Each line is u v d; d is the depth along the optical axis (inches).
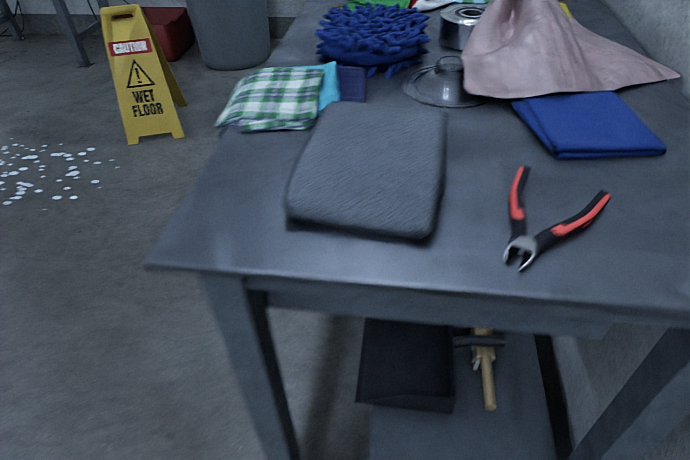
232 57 113.36
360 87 27.27
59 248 70.16
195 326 58.67
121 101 87.66
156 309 60.89
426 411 41.02
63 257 68.69
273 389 26.60
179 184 81.19
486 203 19.98
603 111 24.59
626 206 19.52
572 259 17.40
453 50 32.30
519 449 38.36
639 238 18.10
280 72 27.54
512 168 21.80
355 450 46.74
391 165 19.49
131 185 81.45
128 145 91.35
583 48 30.40
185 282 64.22
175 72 116.27
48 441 48.47
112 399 51.72
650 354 21.87
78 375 54.08
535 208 19.63
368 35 29.59
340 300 23.05
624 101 26.15
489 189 20.68
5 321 60.28
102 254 68.88
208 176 22.15
